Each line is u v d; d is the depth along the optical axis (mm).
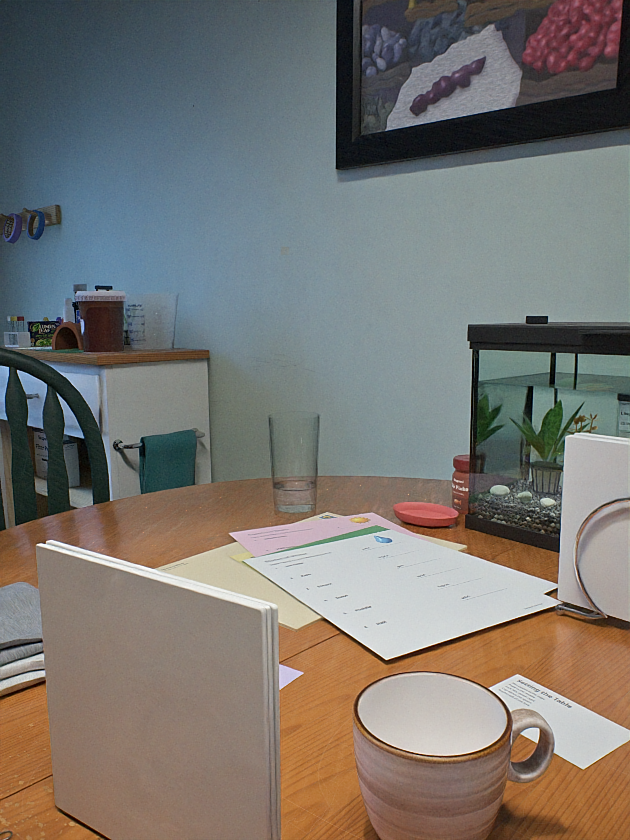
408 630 637
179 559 841
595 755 465
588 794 429
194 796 346
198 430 1816
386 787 353
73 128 2164
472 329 904
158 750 357
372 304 1441
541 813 413
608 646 616
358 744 369
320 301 1540
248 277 1692
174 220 1867
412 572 777
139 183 1958
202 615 325
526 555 845
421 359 1374
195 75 1737
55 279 2361
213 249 1770
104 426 1646
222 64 1665
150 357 1681
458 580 753
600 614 649
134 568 358
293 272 1586
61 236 2297
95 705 382
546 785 437
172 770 353
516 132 1156
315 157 1499
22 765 460
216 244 1760
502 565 812
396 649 601
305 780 443
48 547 387
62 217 2278
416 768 342
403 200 1358
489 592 720
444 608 682
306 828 402
